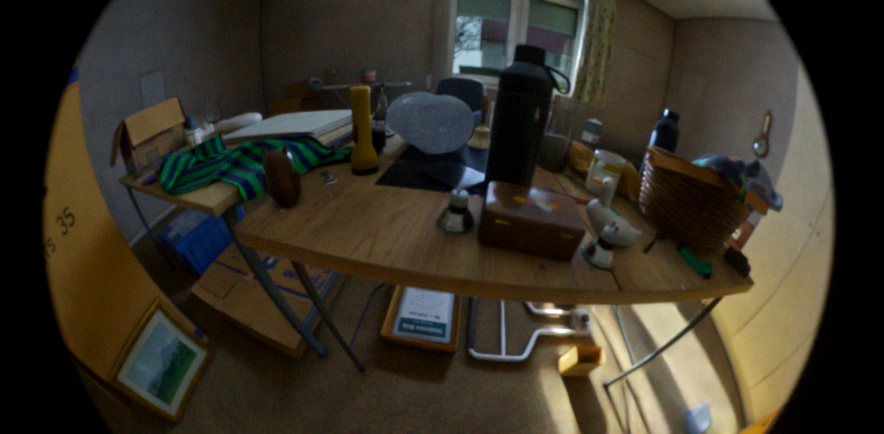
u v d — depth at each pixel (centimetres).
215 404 40.9
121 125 26.9
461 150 63.1
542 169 56.1
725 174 16.7
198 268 85.6
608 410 53.2
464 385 69.9
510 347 83.4
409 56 213.0
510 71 28.1
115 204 64.3
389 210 35.7
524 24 178.7
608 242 25.6
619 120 208.7
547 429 52.6
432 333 85.8
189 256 78.9
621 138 220.2
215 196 29.4
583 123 223.0
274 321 74.9
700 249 28.9
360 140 42.5
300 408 53.9
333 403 58.8
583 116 218.3
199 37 107.1
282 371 64.1
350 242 28.9
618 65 172.1
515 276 25.6
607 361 72.2
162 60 75.6
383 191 40.8
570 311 94.2
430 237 30.8
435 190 41.9
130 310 24.8
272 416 47.6
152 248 94.6
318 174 46.1
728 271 23.2
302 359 70.7
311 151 48.6
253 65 208.7
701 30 73.8
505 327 91.7
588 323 86.8
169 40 70.9
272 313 77.8
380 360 76.4
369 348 80.1
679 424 32.9
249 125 77.5
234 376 54.8
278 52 213.0
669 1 80.3
